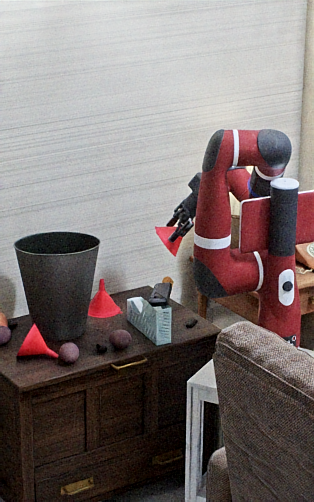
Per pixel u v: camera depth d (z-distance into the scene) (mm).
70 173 4359
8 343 4140
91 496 4208
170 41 4405
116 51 4299
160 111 4480
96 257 4128
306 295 4585
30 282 4090
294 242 3875
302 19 4693
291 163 4896
